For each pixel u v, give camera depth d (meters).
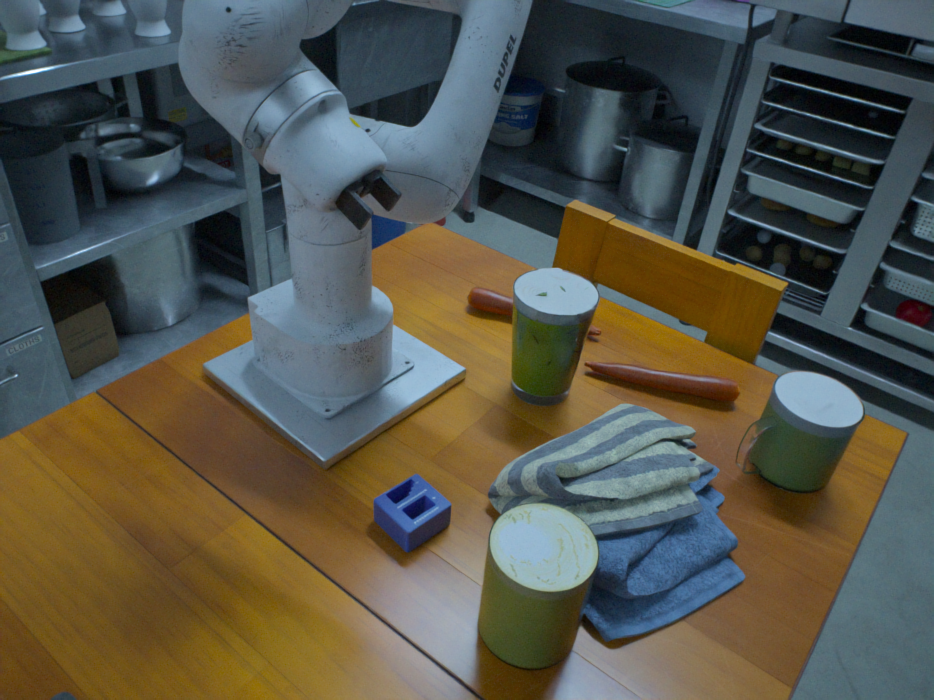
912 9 1.584
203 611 0.590
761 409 0.835
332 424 0.748
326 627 0.586
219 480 0.699
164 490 0.685
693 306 0.943
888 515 1.761
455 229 2.754
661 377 0.836
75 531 0.642
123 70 1.369
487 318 0.943
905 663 1.451
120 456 0.715
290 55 0.490
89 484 0.685
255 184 1.779
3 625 0.568
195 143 2.266
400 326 0.916
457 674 0.562
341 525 0.667
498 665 0.570
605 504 0.640
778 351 2.270
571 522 0.553
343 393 0.768
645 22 2.747
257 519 0.666
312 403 0.764
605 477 0.654
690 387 0.829
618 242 0.980
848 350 2.137
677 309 0.958
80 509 0.661
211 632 0.576
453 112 0.607
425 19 2.134
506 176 2.722
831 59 1.757
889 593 1.582
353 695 0.544
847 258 1.944
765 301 0.881
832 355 2.112
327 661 0.563
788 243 2.313
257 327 0.774
